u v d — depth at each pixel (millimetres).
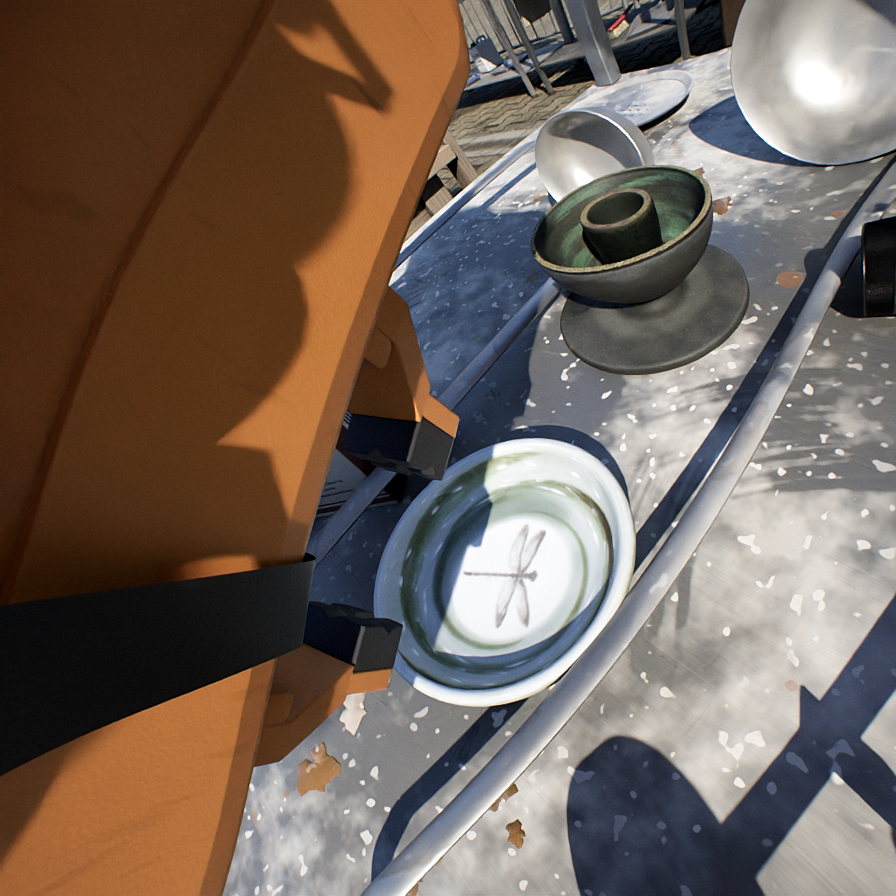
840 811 101
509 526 194
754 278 208
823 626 123
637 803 124
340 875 151
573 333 243
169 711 51
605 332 231
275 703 77
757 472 161
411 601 193
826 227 200
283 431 63
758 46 220
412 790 160
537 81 3377
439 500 207
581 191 227
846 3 213
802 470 152
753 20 209
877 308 152
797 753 110
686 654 142
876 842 97
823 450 151
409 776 164
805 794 105
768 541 147
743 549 150
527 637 164
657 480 182
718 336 196
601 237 196
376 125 67
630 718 140
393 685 190
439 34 74
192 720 54
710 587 150
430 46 73
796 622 128
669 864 111
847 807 101
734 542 153
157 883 51
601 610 140
